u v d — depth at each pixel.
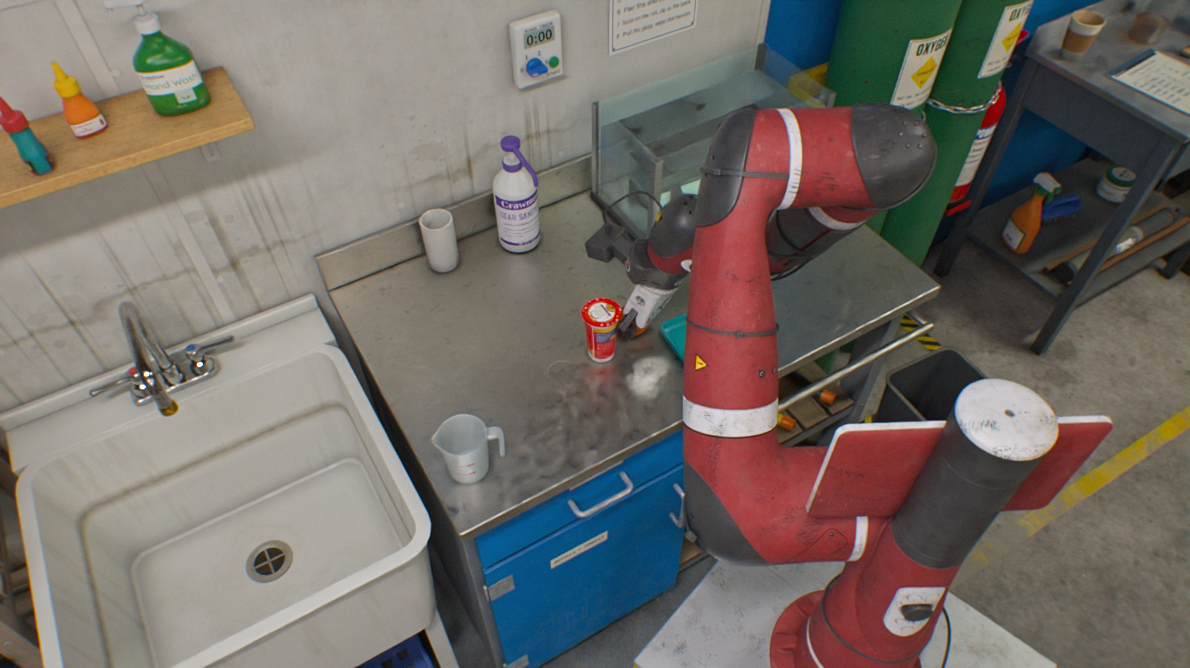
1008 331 2.730
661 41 1.667
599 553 1.692
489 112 1.563
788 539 0.912
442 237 1.590
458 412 1.437
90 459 1.460
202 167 1.339
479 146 1.604
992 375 2.612
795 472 0.921
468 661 2.050
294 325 1.613
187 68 1.120
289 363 1.556
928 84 1.799
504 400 1.452
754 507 0.904
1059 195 2.812
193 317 1.524
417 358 1.517
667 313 1.581
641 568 1.879
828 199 0.852
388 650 2.059
